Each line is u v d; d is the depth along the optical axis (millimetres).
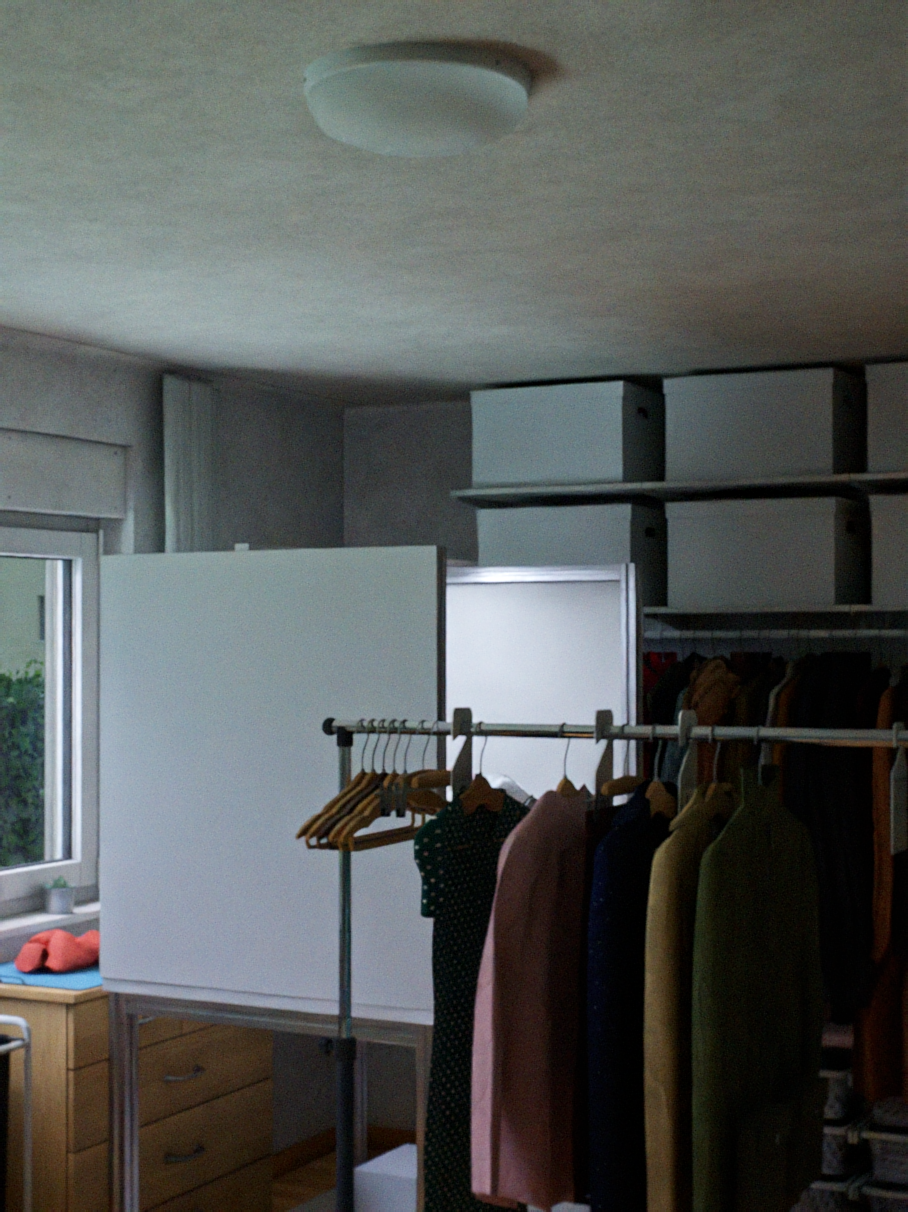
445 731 3288
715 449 5440
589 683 4890
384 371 5537
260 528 5929
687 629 5827
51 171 3170
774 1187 2931
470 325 4730
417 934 3898
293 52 2531
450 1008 3161
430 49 2489
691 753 3116
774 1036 3083
